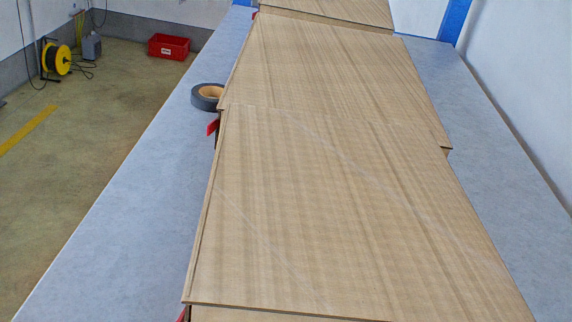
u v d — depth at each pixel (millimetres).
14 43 3894
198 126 559
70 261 359
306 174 275
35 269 2485
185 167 485
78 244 375
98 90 4242
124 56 4960
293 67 492
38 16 4174
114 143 3577
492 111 740
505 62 832
